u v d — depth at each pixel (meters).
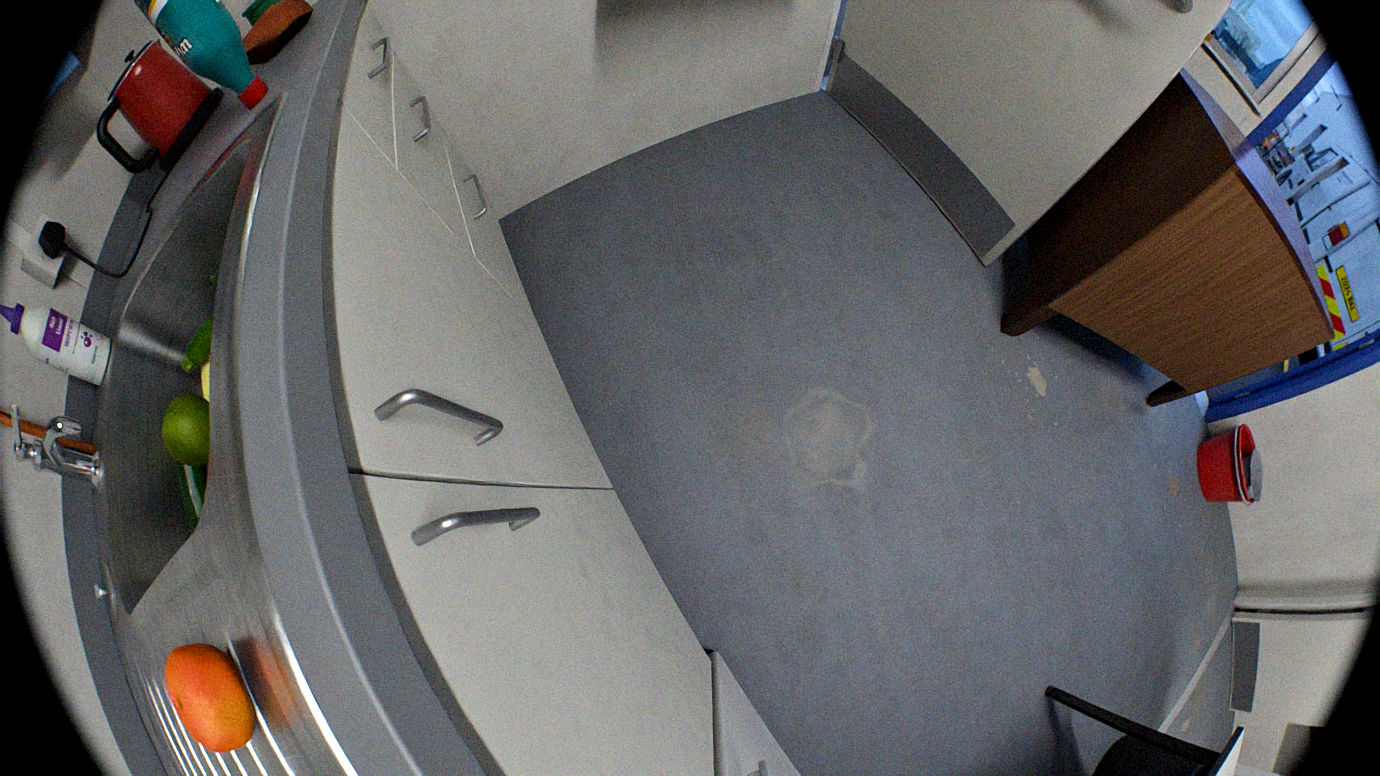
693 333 1.091
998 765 0.718
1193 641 0.702
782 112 1.315
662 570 0.938
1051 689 0.767
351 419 0.198
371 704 0.096
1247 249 0.308
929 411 1.024
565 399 0.865
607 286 1.133
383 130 0.402
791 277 1.130
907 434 1.010
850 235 1.167
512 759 0.158
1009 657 0.827
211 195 0.202
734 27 0.946
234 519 0.109
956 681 0.824
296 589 0.106
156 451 0.201
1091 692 0.745
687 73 1.051
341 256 0.243
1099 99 0.491
